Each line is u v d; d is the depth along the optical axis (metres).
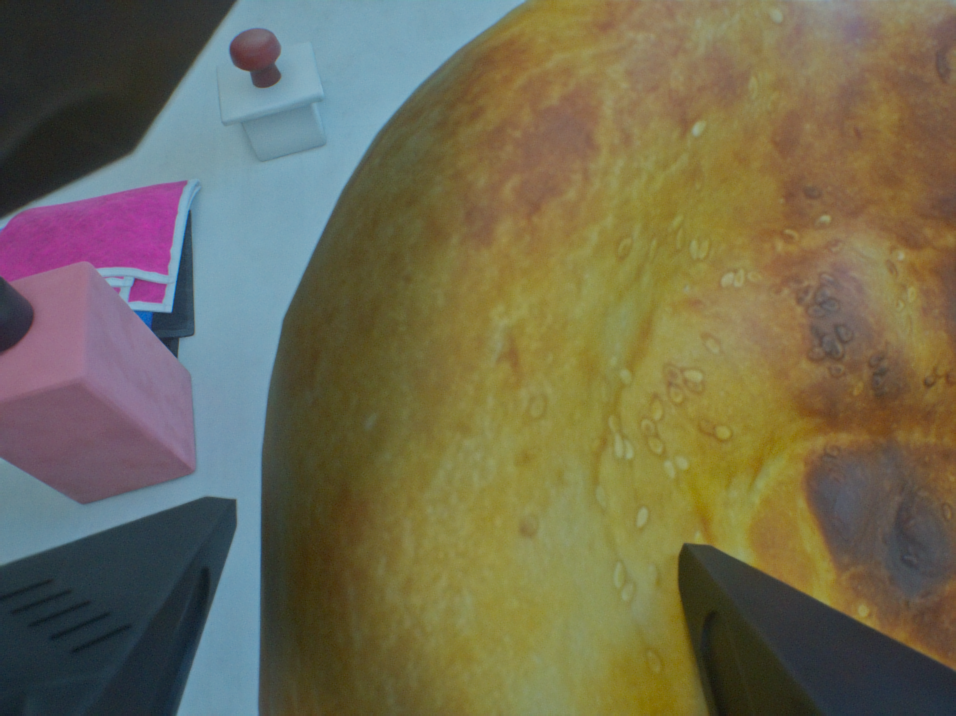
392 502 0.078
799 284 0.111
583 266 0.088
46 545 0.422
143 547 0.077
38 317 0.344
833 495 0.118
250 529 0.416
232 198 0.560
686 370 0.103
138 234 0.507
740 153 0.104
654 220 0.095
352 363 0.081
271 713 0.083
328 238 0.089
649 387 0.100
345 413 0.080
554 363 0.086
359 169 0.091
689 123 0.096
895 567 0.125
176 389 0.440
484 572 0.080
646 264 0.097
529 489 0.084
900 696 0.067
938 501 0.125
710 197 0.103
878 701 0.066
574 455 0.089
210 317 0.500
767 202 0.110
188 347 0.489
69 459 0.385
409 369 0.080
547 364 0.086
